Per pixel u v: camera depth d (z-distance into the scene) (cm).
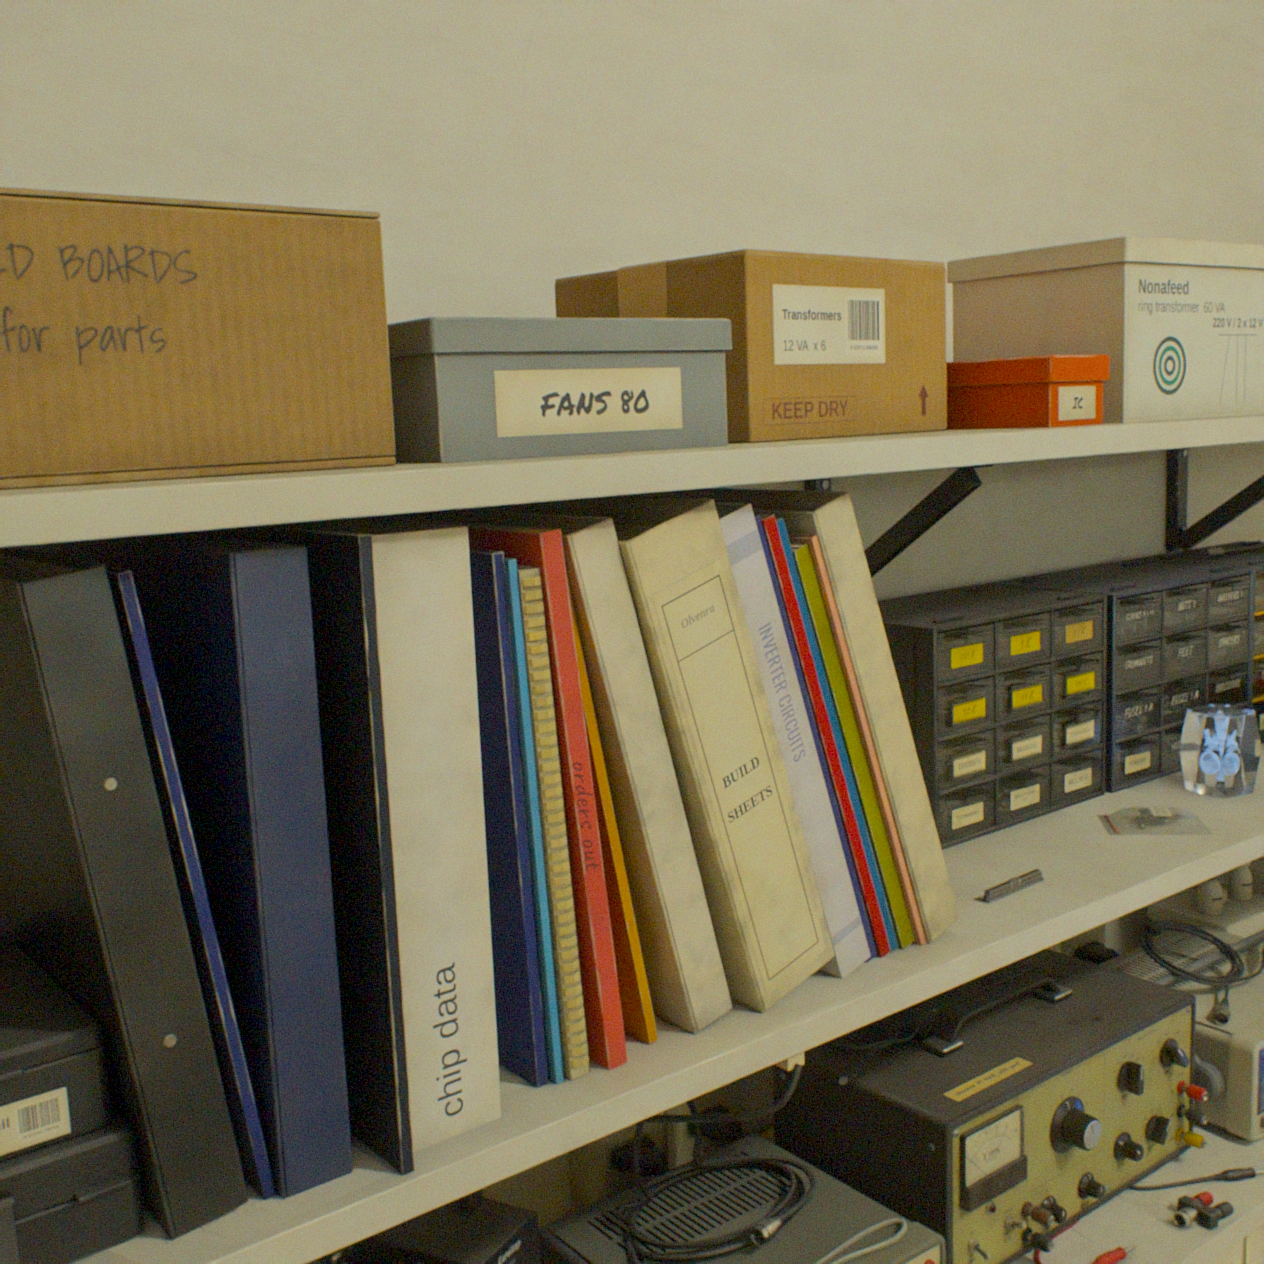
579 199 112.9
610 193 114.7
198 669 68.9
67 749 60.7
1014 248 146.7
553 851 77.7
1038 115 147.1
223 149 94.9
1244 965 143.5
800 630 88.1
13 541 55.9
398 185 103.0
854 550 89.6
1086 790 132.8
